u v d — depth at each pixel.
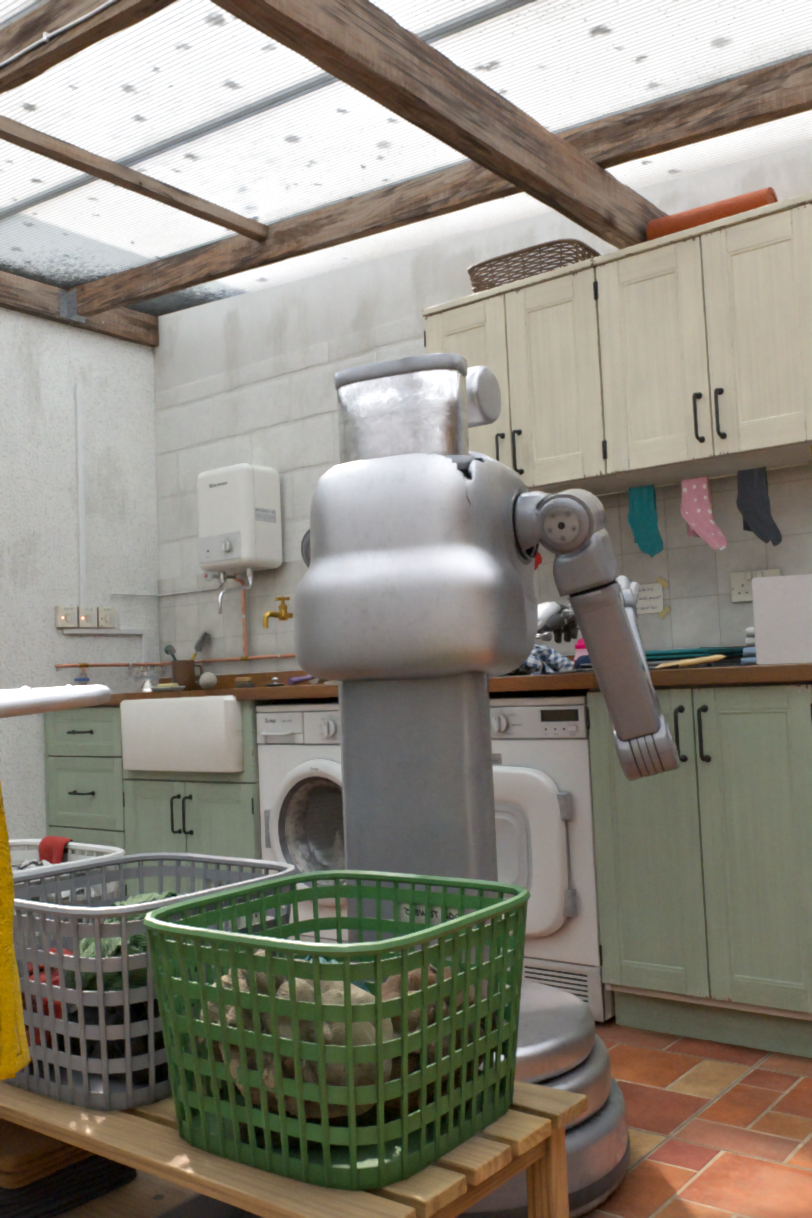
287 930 1.589
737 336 2.906
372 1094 1.181
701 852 2.645
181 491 4.752
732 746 2.604
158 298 4.617
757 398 2.869
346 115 2.989
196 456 4.698
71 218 3.742
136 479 4.773
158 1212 1.697
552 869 2.867
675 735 2.646
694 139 2.850
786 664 2.502
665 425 3.027
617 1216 1.834
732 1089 2.365
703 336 2.959
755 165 3.215
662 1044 2.671
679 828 2.675
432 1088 1.284
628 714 2.102
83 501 4.526
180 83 2.821
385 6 2.469
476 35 2.585
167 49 2.658
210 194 3.531
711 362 2.943
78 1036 1.450
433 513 1.877
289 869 1.669
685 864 2.663
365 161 3.277
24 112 2.983
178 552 4.755
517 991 1.409
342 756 2.004
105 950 1.495
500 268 3.761
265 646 4.395
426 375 1.965
